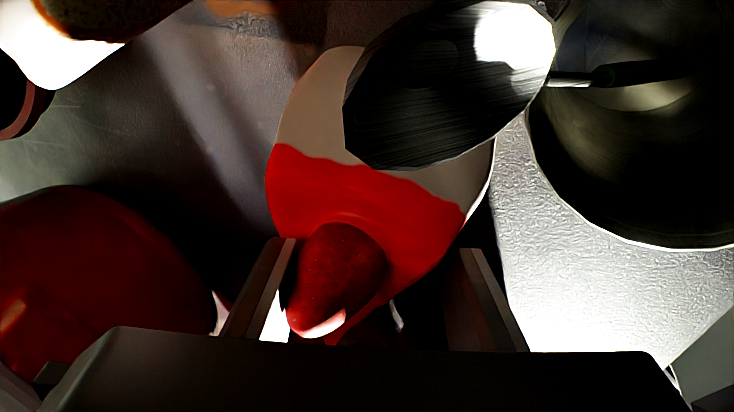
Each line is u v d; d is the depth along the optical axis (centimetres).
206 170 22.6
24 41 7.8
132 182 25.1
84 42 8.2
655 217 9.2
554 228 18.3
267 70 18.1
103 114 22.6
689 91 13.1
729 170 9.4
